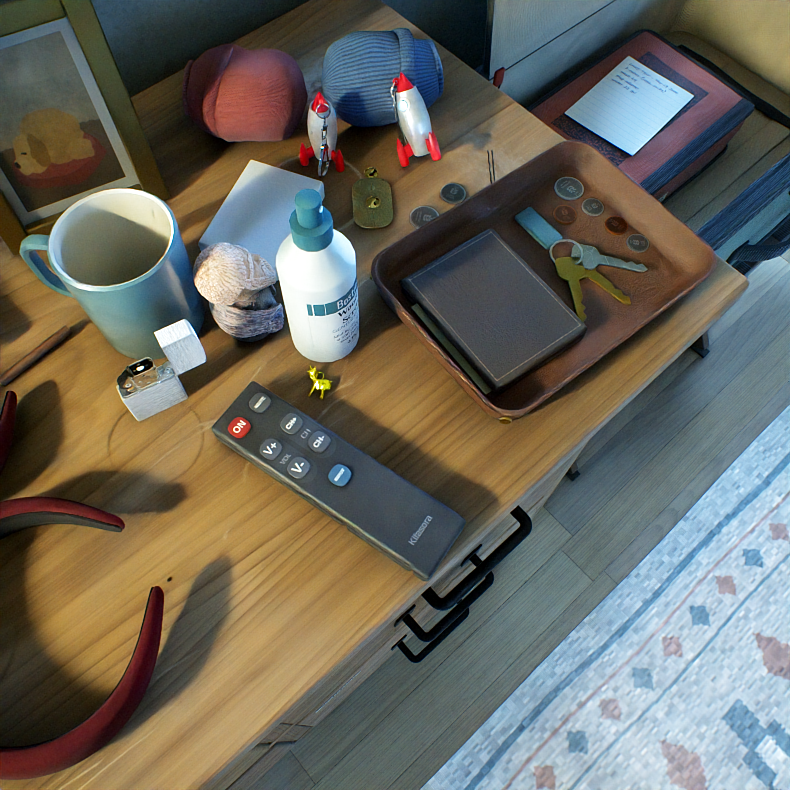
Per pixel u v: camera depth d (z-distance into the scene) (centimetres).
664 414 145.1
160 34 63.9
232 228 54.5
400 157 58.4
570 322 51.0
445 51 66.2
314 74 64.6
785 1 97.1
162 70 66.7
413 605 77.3
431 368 51.5
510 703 120.5
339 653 42.9
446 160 60.3
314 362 51.6
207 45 68.2
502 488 47.6
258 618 43.7
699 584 129.6
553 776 115.6
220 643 43.0
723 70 107.7
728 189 97.3
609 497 137.2
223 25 67.8
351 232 56.8
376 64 56.8
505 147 61.1
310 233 40.3
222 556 45.3
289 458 46.3
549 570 130.9
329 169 59.6
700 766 116.5
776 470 139.6
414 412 50.0
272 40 66.5
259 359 51.6
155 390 47.1
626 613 127.2
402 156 58.3
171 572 44.8
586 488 137.9
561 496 137.2
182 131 61.3
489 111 62.9
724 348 152.2
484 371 49.1
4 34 44.1
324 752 117.1
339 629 43.5
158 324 47.5
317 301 44.0
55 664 42.3
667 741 118.1
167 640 43.0
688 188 97.2
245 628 43.4
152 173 55.4
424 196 58.5
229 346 52.0
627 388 51.1
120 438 48.7
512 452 48.8
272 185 56.5
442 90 59.6
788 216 98.9
